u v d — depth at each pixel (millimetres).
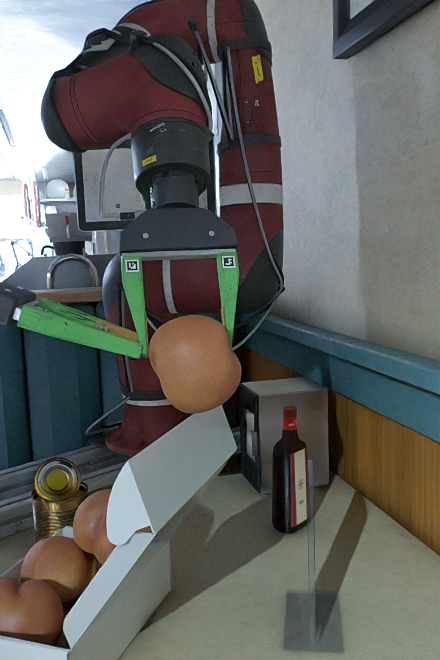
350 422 1056
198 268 1003
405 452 889
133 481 495
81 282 2003
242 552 836
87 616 531
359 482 1038
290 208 1285
